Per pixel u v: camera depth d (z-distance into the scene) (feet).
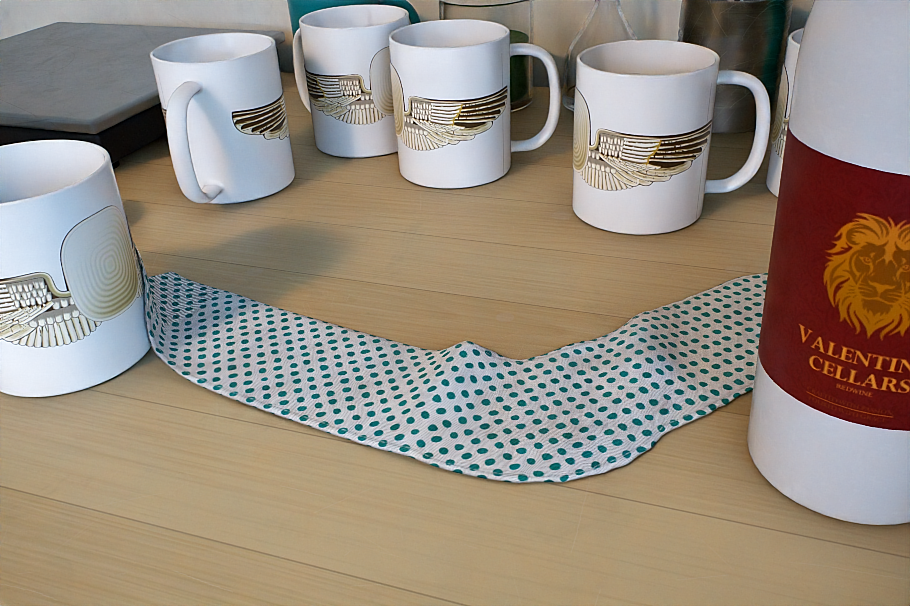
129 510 1.078
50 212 1.173
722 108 2.129
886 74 0.752
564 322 1.416
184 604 0.945
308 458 1.148
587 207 1.714
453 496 1.072
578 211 1.751
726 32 2.039
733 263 1.565
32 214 1.160
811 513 1.020
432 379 1.242
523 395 1.235
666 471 1.094
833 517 1.004
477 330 1.407
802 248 0.892
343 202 1.891
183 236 1.775
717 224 1.709
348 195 1.924
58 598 0.961
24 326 1.228
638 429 1.152
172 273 1.605
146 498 1.095
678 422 1.168
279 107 1.899
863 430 0.924
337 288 1.552
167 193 1.983
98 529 1.051
